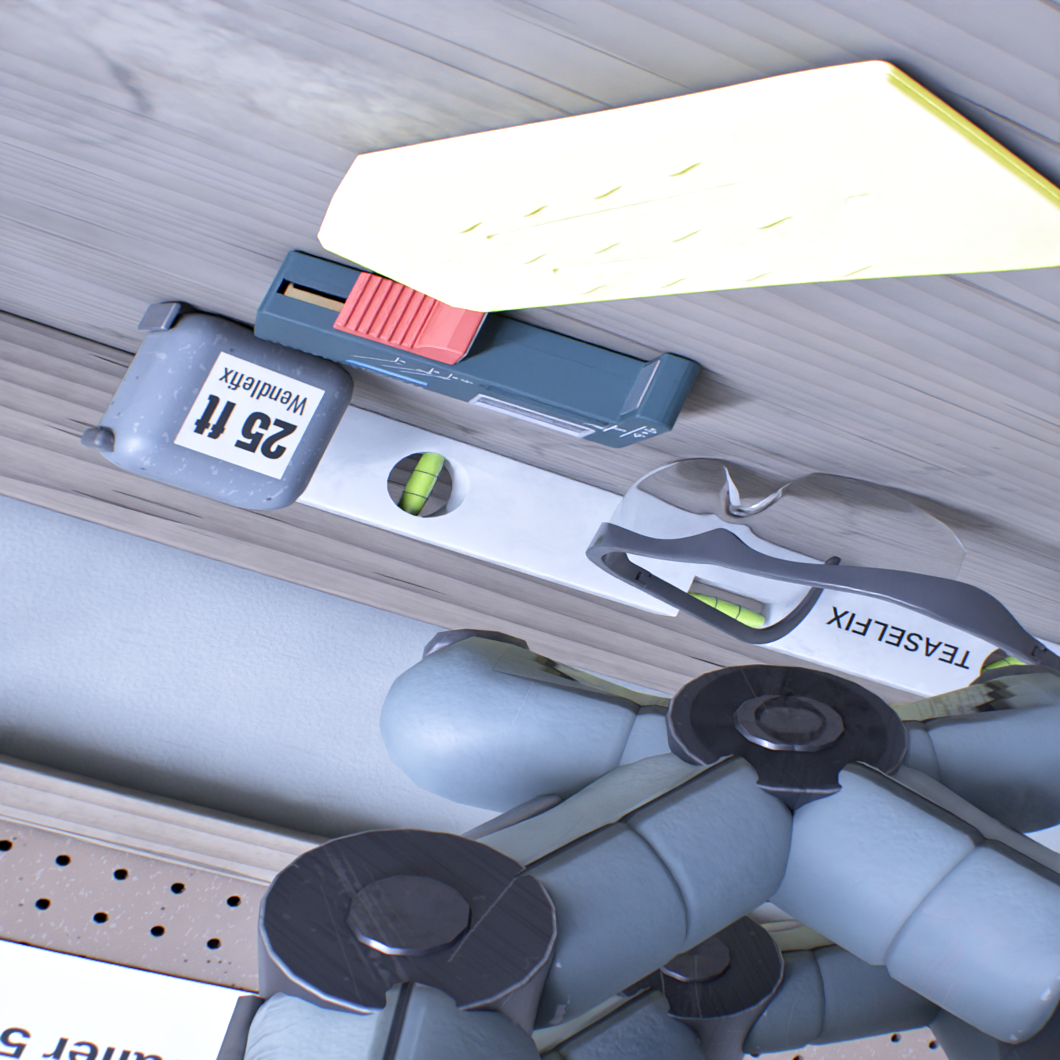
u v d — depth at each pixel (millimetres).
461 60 247
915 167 219
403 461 731
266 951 94
